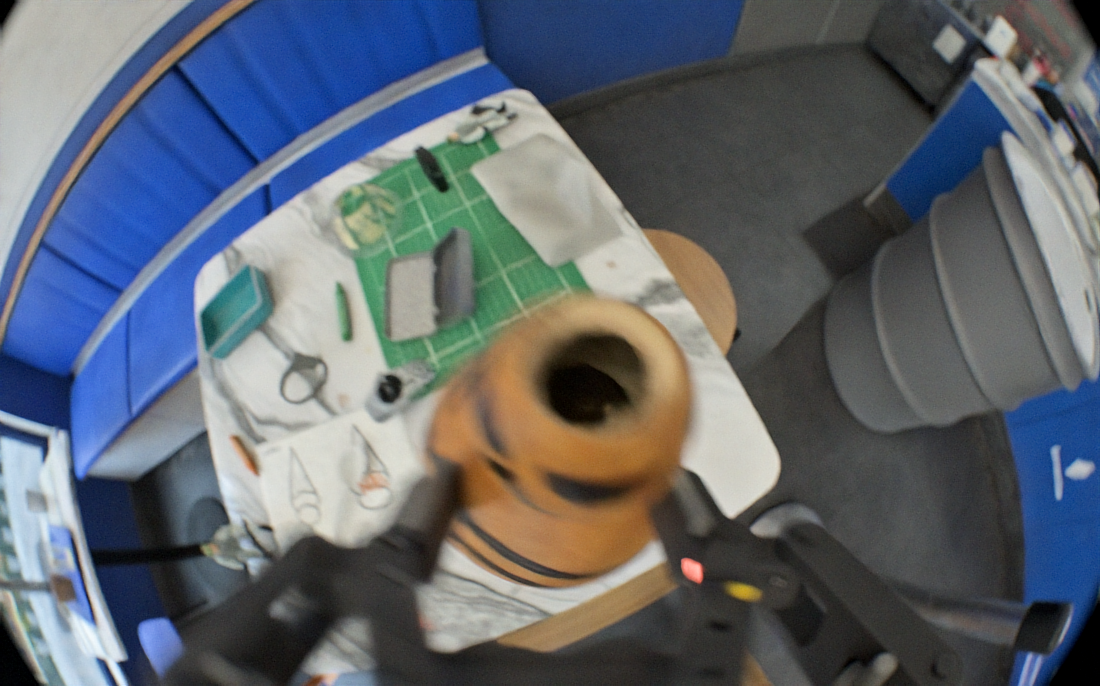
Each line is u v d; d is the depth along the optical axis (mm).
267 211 822
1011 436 674
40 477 316
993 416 788
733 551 64
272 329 393
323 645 55
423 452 138
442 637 279
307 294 404
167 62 403
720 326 652
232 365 382
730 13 1171
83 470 602
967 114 550
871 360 837
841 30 1435
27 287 362
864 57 1661
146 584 726
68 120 283
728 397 338
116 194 530
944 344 556
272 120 744
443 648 275
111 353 724
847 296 989
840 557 53
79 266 550
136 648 436
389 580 59
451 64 959
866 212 1225
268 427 355
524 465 73
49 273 437
